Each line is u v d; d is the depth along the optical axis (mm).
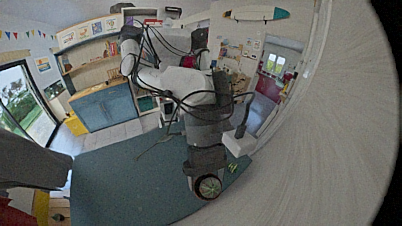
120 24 913
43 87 801
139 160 318
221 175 212
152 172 287
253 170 203
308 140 54
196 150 192
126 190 220
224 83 173
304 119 94
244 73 2156
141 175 273
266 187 77
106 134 1436
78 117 1072
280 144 159
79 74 983
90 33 732
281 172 73
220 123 180
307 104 104
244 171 287
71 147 1039
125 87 1324
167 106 768
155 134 426
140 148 361
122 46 302
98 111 1269
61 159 186
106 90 1172
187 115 191
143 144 378
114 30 929
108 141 1326
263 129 1169
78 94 977
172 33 352
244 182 176
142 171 285
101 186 206
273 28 915
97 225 93
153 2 1798
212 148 181
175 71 177
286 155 93
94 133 1410
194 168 180
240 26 1566
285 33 752
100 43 927
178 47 413
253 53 1674
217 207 140
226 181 259
